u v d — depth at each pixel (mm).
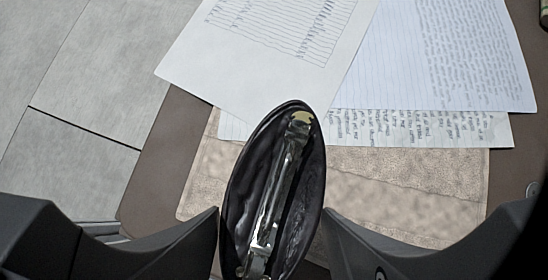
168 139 296
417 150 242
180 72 329
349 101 272
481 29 276
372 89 273
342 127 263
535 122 230
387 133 253
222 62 319
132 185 282
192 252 91
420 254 57
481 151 229
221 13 351
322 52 299
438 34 284
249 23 333
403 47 285
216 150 277
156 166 286
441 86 260
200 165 274
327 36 306
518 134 231
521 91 244
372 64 284
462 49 272
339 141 259
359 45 295
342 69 287
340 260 98
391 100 265
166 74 335
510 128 231
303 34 313
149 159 291
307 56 301
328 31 309
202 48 336
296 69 297
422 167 235
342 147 256
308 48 304
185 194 264
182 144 291
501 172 221
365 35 300
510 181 216
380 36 296
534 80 247
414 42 285
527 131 229
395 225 220
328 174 249
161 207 267
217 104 297
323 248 224
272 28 324
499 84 250
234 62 315
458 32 280
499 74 254
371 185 238
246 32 329
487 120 238
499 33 272
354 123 263
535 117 232
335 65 290
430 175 231
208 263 112
